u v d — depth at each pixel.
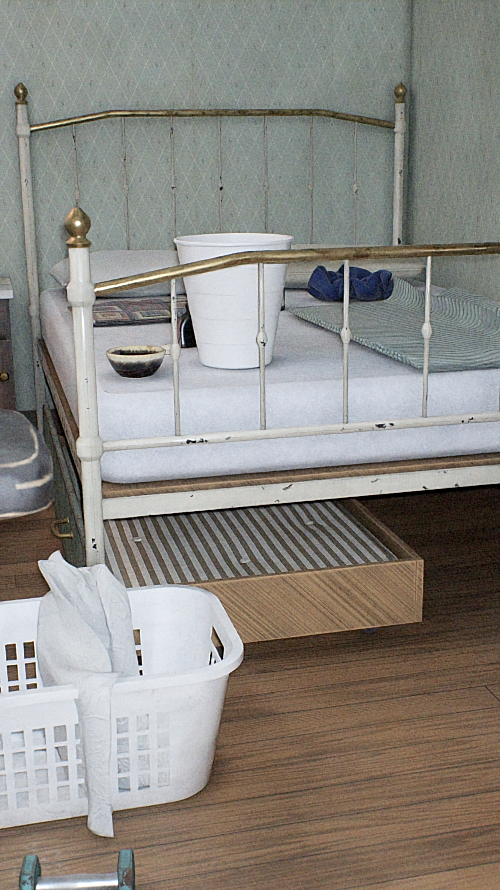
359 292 3.374
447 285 3.926
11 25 3.736
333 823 1.828
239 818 1.845
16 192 3.876
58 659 1.876
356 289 3.376
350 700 2.233
